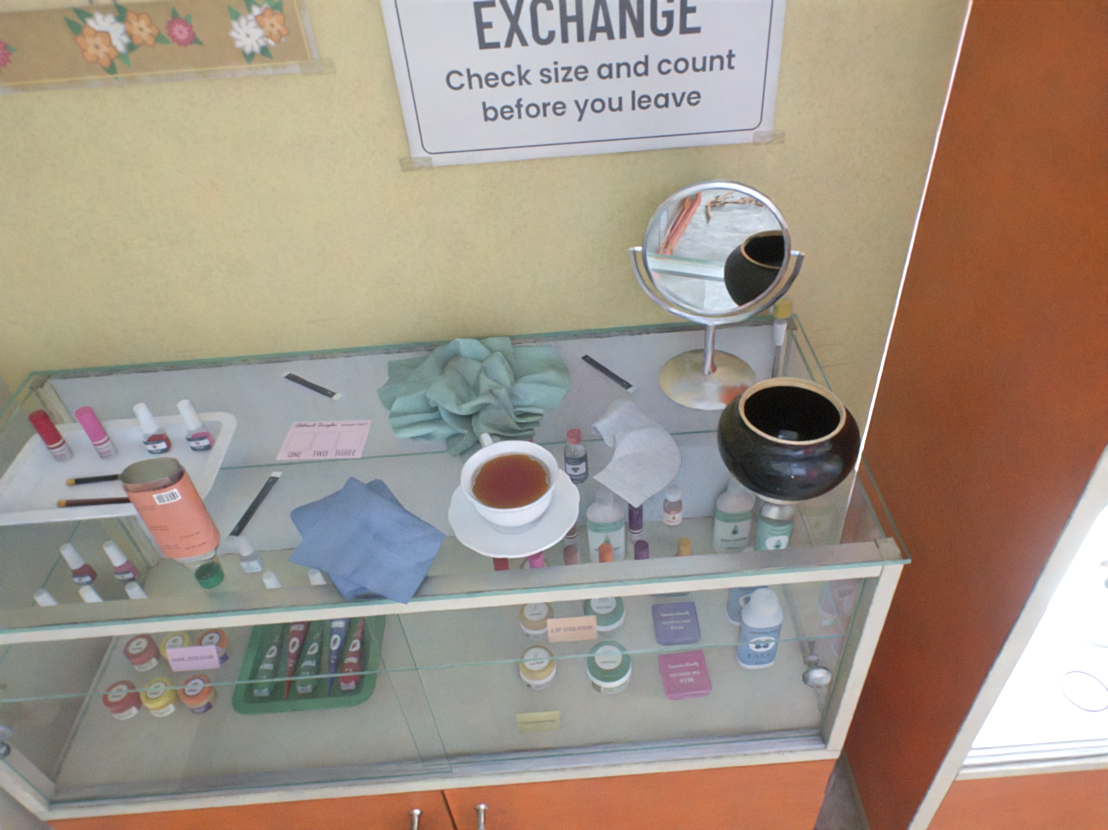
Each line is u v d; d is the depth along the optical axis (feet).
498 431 3.137
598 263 3.536
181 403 3.107
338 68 2.943
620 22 2.873
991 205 2.871
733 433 2.714
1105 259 2.289
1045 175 2.540
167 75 2.910
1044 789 3.917
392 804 3.656
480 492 2.749
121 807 3.527
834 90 3.092
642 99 3.057
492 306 3.654
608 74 2.990
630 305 3.690
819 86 3.079
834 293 3.706
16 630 2.635
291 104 3.019
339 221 3.340
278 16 2.801
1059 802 4.029
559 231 3.424
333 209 3.304
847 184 3.352
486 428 3.124
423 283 3.556
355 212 3.318
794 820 4.010
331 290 3.555
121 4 2.751
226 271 3.465
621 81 3.009
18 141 3.055
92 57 2.857
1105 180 2.264
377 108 3.045
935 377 3.419
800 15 2.908
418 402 3.329
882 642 4.286
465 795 3.635
